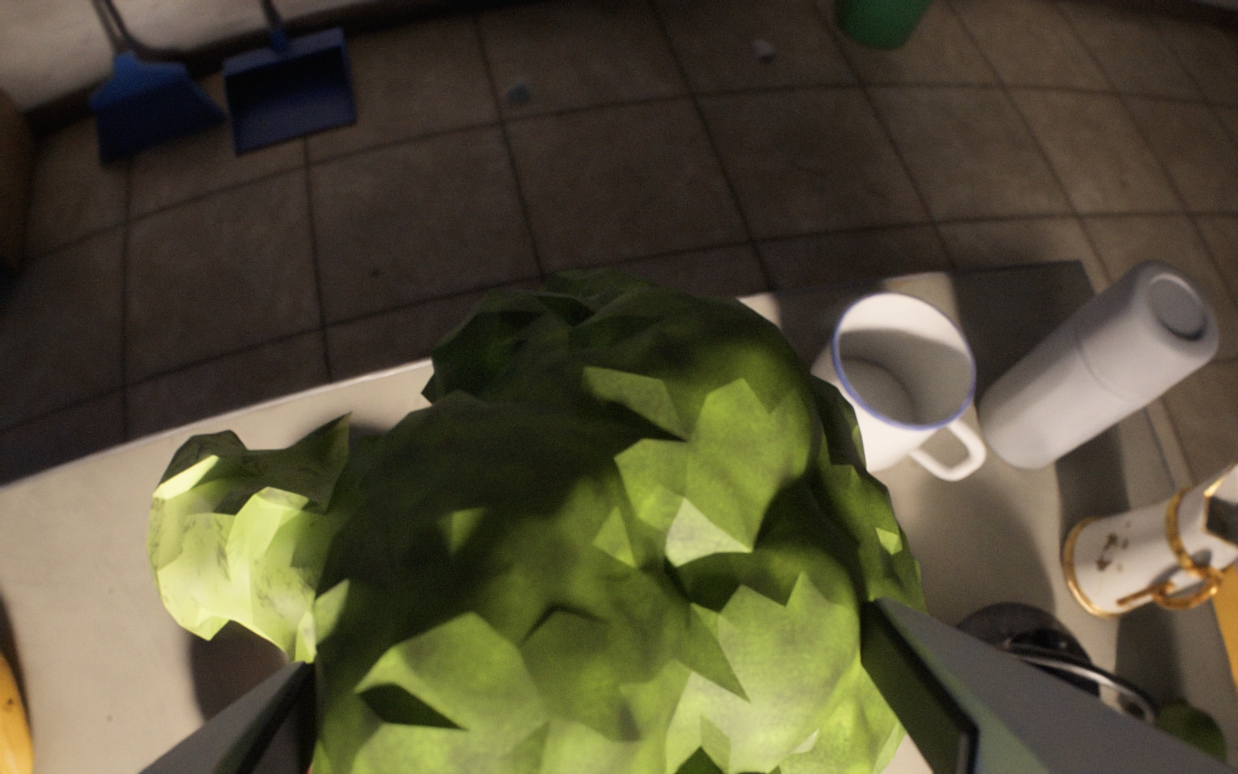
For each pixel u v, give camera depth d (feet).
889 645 0.292
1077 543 1.550
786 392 0.315
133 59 3.648
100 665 1.374
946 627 0.286
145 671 1.381
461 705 0.225
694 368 0.298
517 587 0.236
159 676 1.382
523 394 0.313
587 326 0.329
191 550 0.529
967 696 0.237
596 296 0.386
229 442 0.572
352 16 4.415
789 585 0.299
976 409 1.634
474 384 0.351
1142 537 1.337
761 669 0.296
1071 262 1.750
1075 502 1.613
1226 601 2.653
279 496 0.486
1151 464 1.655
